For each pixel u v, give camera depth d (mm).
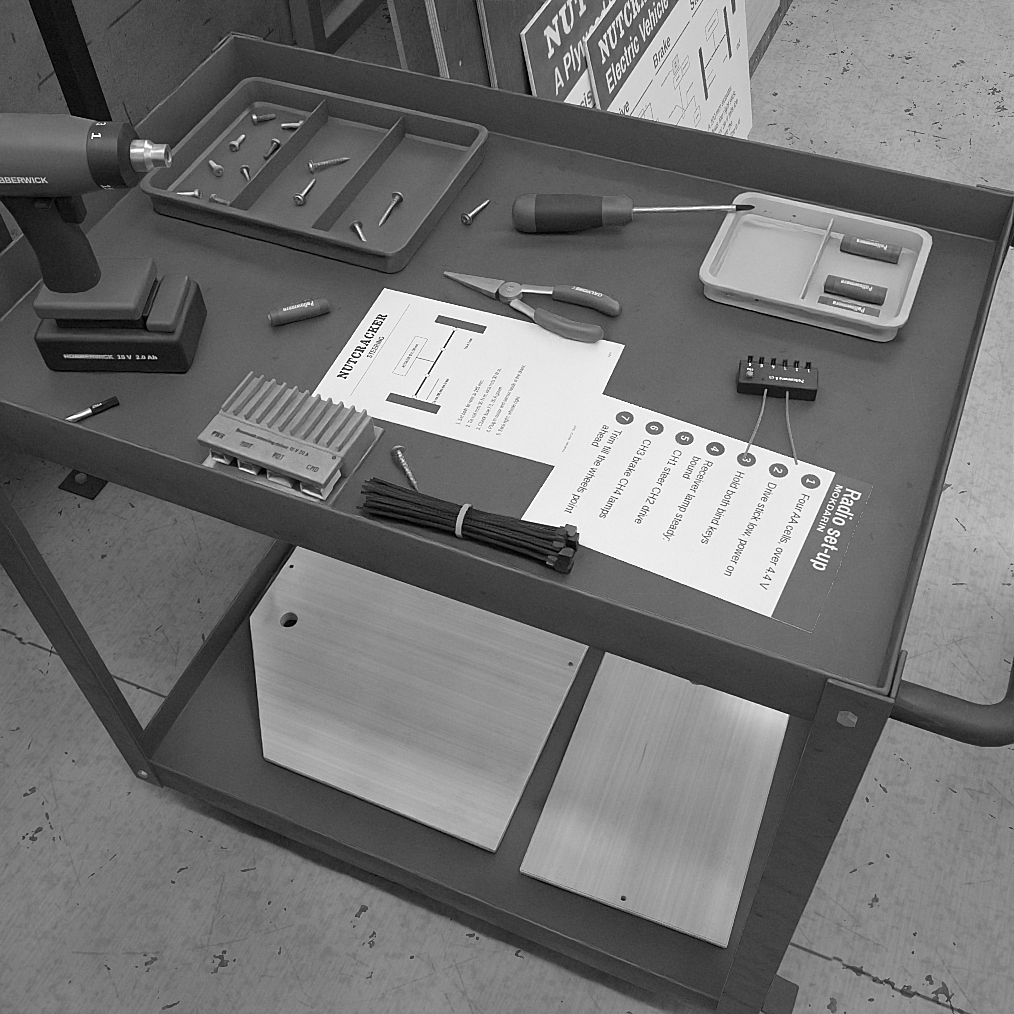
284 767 1431
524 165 1113
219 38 2518
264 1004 1404
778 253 1011
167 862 1520
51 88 2111
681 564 813
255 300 1007
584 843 1349
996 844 1490
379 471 879
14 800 1584
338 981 1417
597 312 980
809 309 938
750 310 973
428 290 1006
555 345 956
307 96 1159
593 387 924
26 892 1503
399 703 1474
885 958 1408
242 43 1194
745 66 2374
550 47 1570
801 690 723
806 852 870
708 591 798
